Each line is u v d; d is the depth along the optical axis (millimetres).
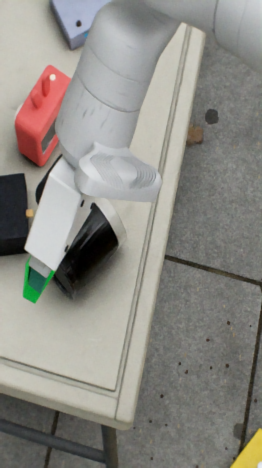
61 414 2087
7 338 1359
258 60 813
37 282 999
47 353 1353
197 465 2059
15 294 1382
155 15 918
